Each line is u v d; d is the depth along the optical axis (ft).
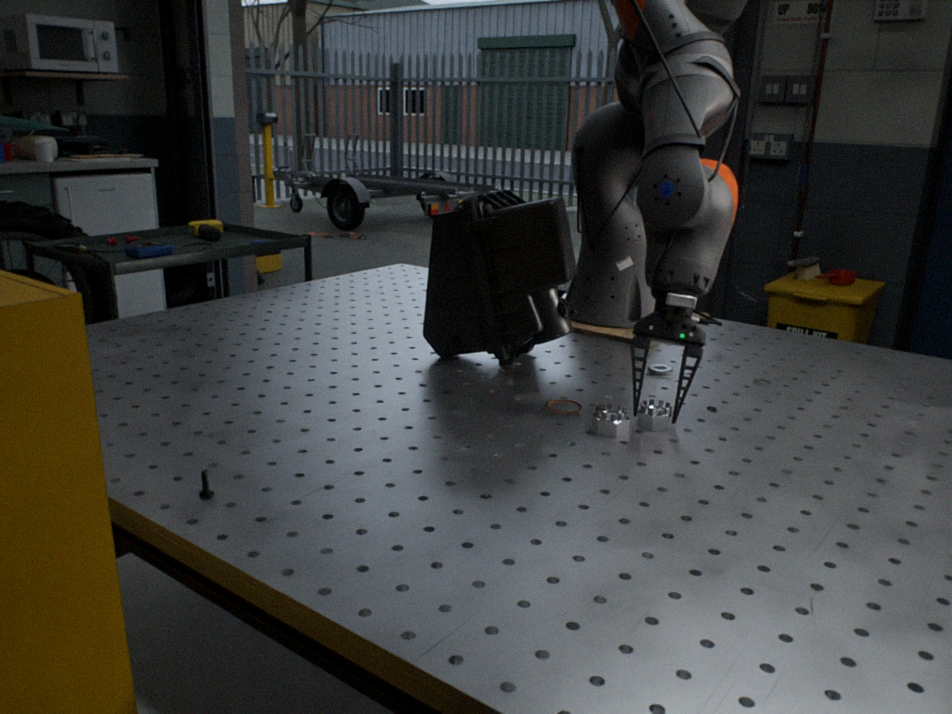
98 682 2.158
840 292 8.055
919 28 8.013
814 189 8.987
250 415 3.756
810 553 2.684
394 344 4.953
